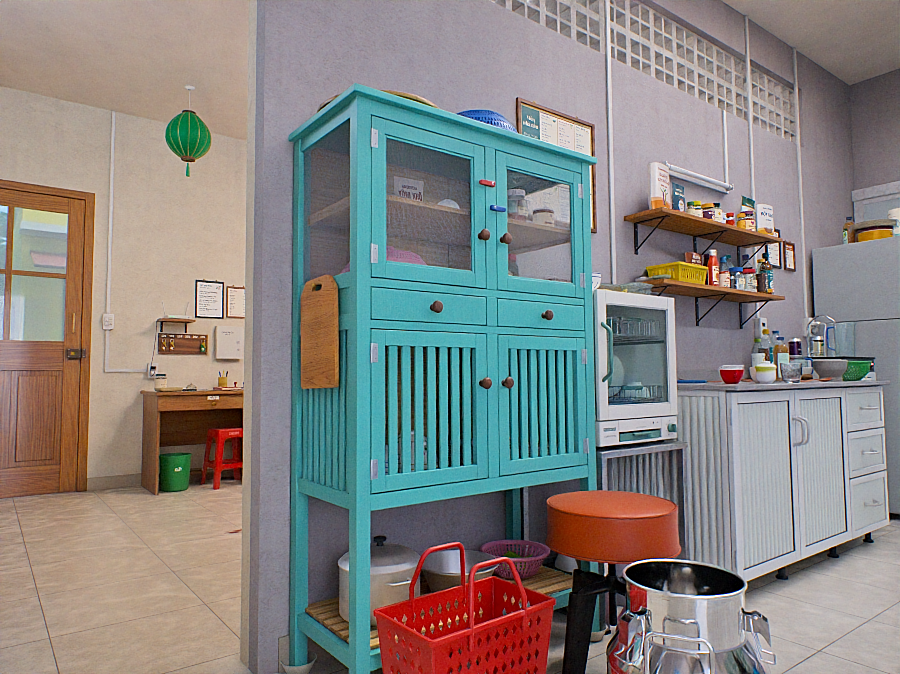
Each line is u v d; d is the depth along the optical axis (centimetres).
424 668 135.3
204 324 532.6
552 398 197.5
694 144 331.6
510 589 168.1
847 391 292.5
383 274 161.7
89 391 478.4
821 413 276.0
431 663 133.0
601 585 172.3
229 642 202.4
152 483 462.5
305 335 177.5
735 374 252.0
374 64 213.1
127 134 504.4
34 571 278.1
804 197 407.9
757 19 376.4
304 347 177.8
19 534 344.2
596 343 215.2
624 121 295.9
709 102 356.7
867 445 304.5
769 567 240.2
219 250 543.7
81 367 475.8
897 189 431.1
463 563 165.9
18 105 460.9
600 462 209.7
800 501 258.3
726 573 140.5
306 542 183.6
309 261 189.0
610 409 216.6
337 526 195.4
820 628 210.0
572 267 206.6
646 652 123.1
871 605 230.4
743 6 362.9
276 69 191.5
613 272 282.5
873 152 449.7
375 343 159.0
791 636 203.8
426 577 191.1
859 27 385.9
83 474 472.8
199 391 472.5
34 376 458.1
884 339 368.0
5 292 450.4
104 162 493.2
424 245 218.4
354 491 154.3
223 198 548.2
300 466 183.7
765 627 127.5
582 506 167.8
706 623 123.9
